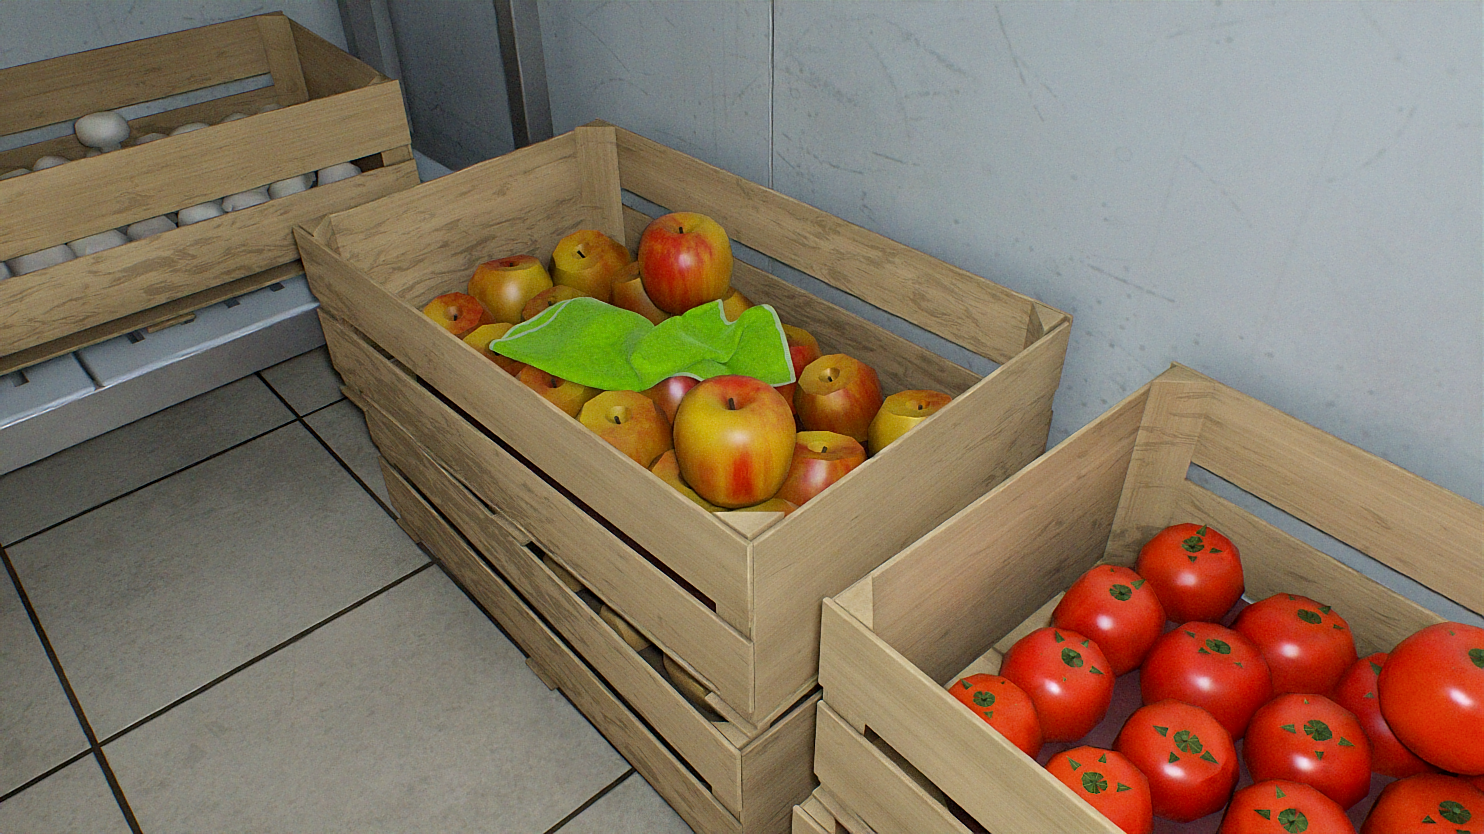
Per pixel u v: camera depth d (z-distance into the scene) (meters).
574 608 0.706
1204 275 0.612
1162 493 0.667
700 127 0.907
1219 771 0.491
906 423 0.709
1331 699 0.549
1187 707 0.513
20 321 0.825
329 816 0.748
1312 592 0.620
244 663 0.861
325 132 0.912
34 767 0.782
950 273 0.730
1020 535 0.592
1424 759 0.477
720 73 0.857
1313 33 0.512
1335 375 0.578
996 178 0.695
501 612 0.848
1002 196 0.697
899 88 0.723
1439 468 0.556
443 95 1.248
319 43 1.050
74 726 0.811
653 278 0.780
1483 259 0.498
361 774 0.776
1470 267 0.503
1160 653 0.555
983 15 0.648
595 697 0.754
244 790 0.765
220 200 0.955
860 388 0.747
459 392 0.695
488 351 0.789
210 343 0.887
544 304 0.852
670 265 0.768
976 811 0.453
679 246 0.766
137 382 0.857
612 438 0.694
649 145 0.915
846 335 0.838
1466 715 0.451
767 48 0.803
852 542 0.589
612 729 0.755
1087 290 0.679
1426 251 0.515
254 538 0.980
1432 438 0.552
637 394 0.729
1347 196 0.533
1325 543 0.627
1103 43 0.597
